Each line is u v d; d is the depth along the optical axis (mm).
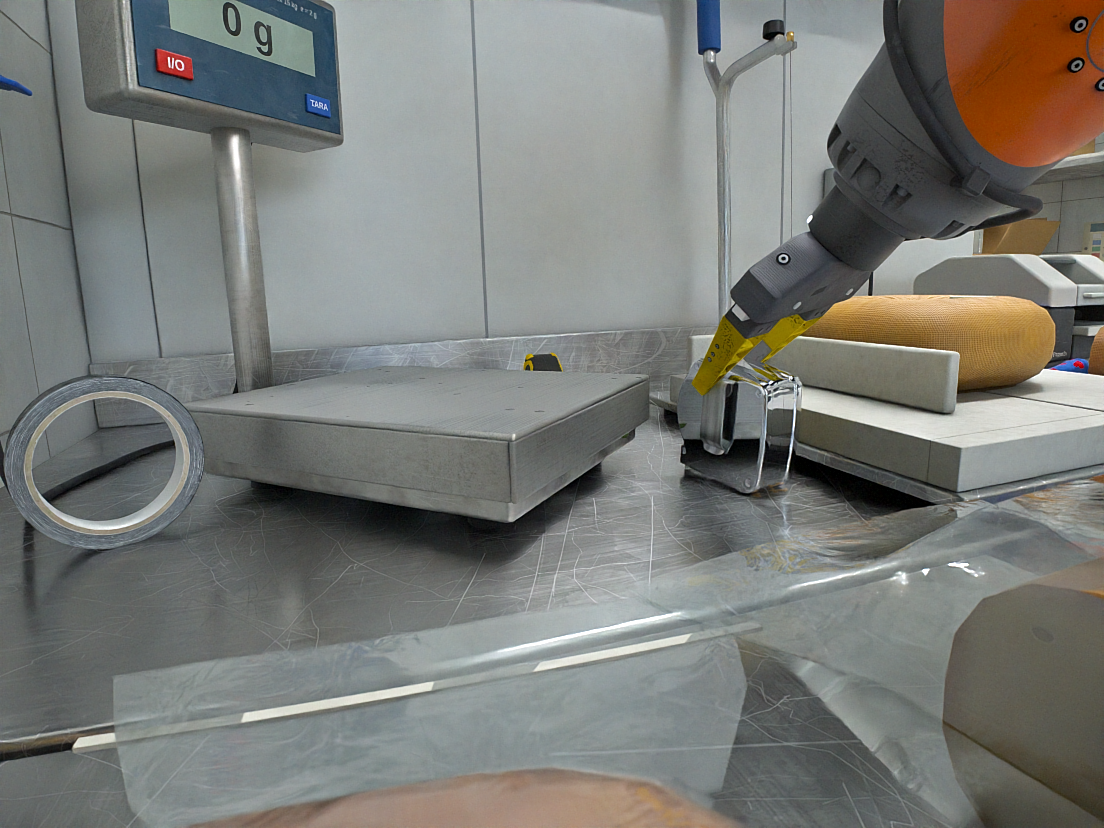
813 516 400
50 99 685
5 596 318
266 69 552
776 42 729
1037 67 254
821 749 199
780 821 172
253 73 540
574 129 891
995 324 503
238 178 558
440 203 851
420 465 375
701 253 987
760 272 363
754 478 435
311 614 297
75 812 179
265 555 367
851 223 354
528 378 550
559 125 883
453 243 866
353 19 779
